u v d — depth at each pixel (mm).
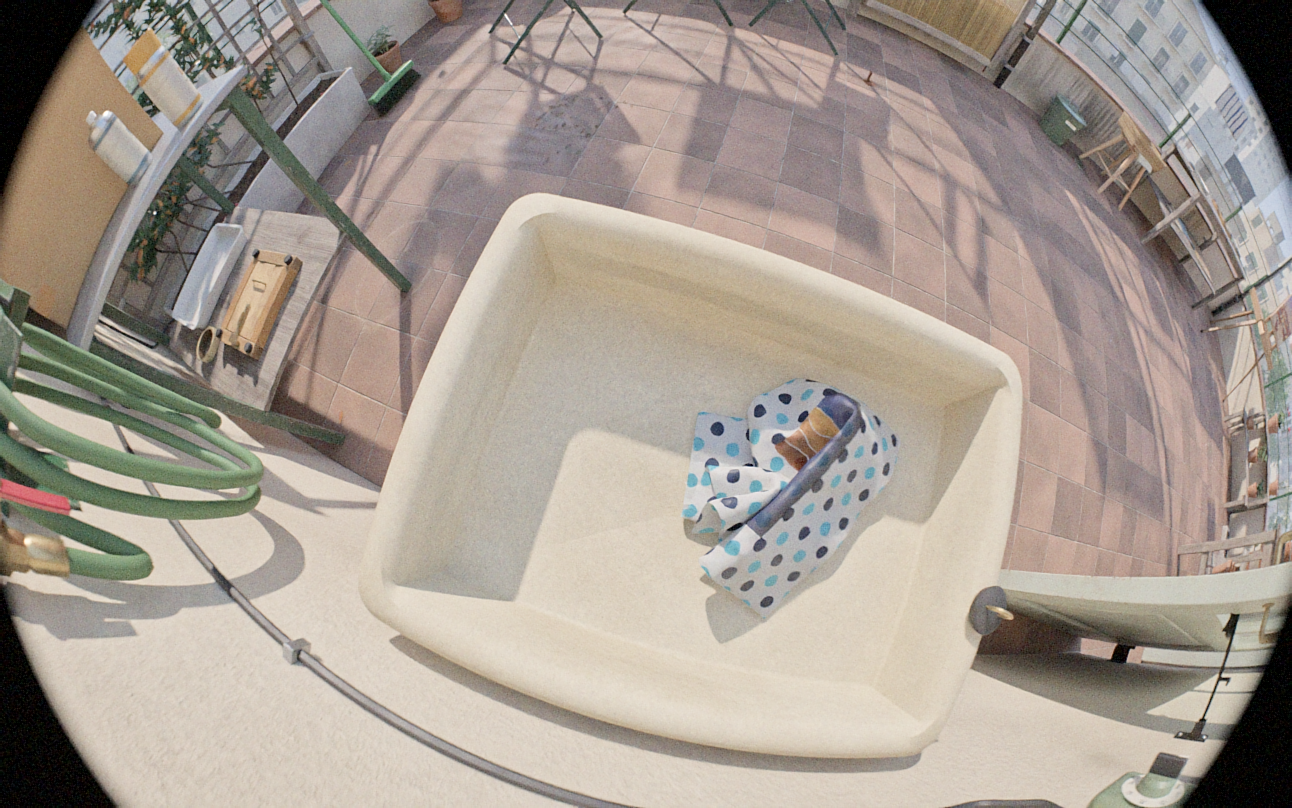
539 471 408
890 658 347
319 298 1053
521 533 392
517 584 379
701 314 439
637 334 445
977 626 254
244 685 127
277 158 480
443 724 215
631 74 1292
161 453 295
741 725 253
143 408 241
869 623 368
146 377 330
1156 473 911
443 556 369
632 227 353
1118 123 953
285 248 740
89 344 189
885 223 1133
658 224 354
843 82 1329
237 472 256
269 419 662
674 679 303
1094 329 1074
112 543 92
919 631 324
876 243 1109
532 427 419
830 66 1360
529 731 251
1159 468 916
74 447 70
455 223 1110
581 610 374
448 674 289
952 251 1117
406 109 1273
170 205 656
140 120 200
